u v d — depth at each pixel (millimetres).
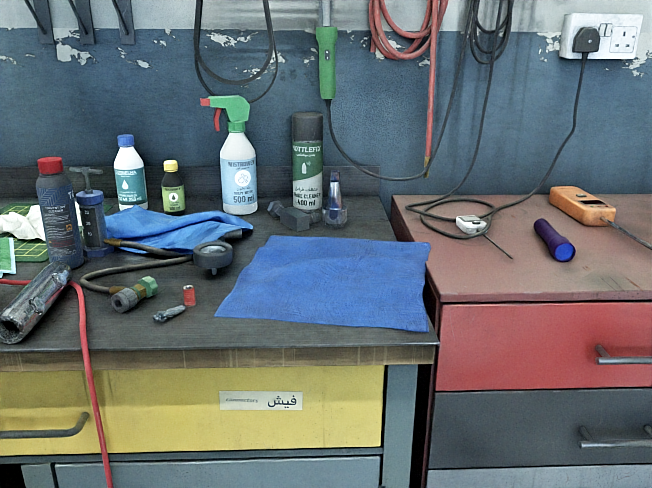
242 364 734
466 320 875
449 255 992
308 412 787
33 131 1237
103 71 1199
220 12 1168
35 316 734
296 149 1164
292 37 1192
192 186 1280
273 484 833
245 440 800
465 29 1158
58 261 853
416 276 913
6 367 720
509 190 1334
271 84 1170
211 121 1246
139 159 1164
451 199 1270
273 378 765
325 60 1129
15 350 705
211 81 1216
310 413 788
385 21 1188
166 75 1208
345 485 839
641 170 1331
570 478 998
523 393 929
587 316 882
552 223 1149
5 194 1268
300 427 796
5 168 1247
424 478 1004
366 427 801
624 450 981
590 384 928
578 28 1167
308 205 1198
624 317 885
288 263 946
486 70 1233
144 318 779
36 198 1272
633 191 1349
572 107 1271
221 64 1205
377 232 1093
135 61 1195
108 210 1199
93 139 1249
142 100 1224
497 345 893
